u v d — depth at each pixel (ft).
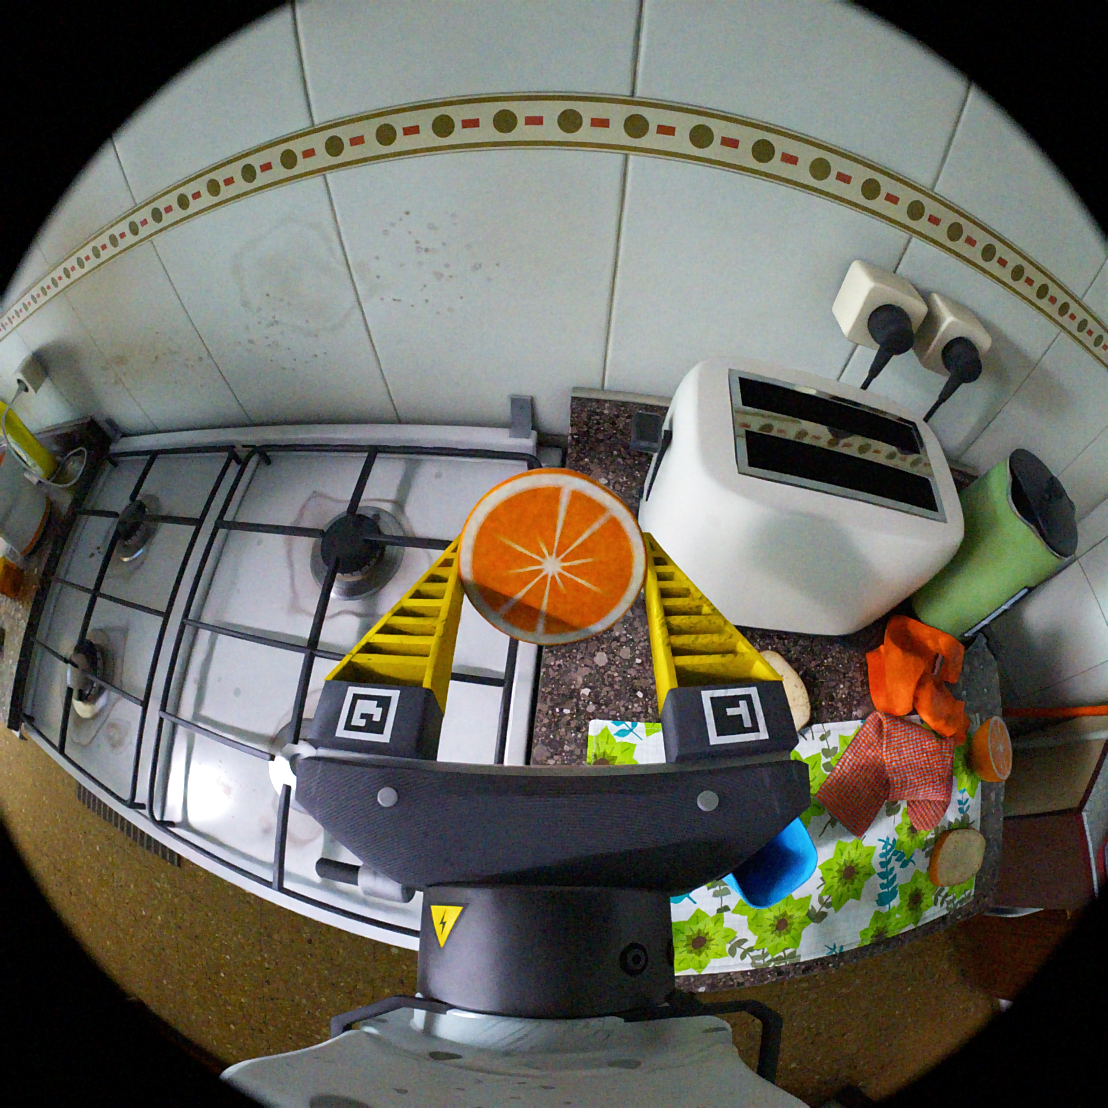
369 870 0.317
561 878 0.305
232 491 1.649
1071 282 0.626
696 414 0.998
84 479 1.687
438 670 0.477
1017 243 0.648
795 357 1.339
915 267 0.901
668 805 0.349
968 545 1.083
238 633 1.379
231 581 1.595
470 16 0.465
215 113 0.531
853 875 1.054
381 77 0.594
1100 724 1.421
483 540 0.559
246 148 0.682
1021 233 0.611
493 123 0.756
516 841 0.328
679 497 1.009
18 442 1.296
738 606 1.258
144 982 1.974
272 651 1.483
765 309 1.198
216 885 2.993
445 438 1.758
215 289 1.130
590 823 0.340
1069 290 0.655
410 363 1.536
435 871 0.304
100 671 1.317
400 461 1.863
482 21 0.482
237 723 1.349
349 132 0.728
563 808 0.350
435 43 0.527
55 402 1.467
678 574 0.574
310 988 2.629
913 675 1.206
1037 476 0.879
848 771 1.203
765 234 0.969
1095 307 0.629
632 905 0.257
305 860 1.162
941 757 1.148
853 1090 1.760
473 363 1.532
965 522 1.101
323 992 2.634
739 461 0.936
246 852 1.137
